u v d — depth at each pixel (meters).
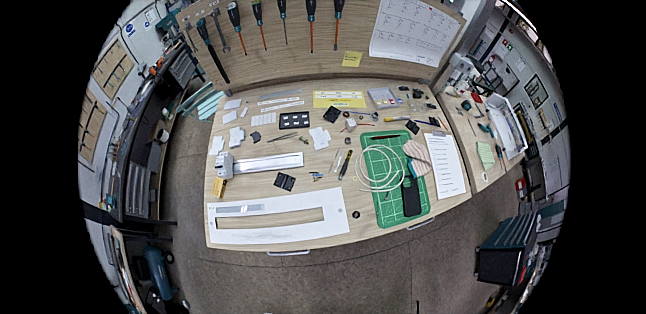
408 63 0.563
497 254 0.649
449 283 0.960
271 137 0.556
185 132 1.533
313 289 1.031
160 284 0.516
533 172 1.175
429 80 0.704
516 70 1.168
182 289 0.787
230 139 0.529
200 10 0.200
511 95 1.759
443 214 1.286
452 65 0.470
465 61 0.404
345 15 0.358
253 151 0.533
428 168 0.509
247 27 0.338
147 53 0.727
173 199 1.210
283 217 0.458
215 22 0.256
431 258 1.115
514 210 1.203
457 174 0.525
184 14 0.176
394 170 0.523
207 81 1.885
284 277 1.062
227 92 0.599
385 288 1.028
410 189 0.487
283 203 0.463
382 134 0.573
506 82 1.686
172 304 0.590
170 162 1.370
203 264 1.001
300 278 1.068
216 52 0.381
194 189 1.285
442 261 1.088
